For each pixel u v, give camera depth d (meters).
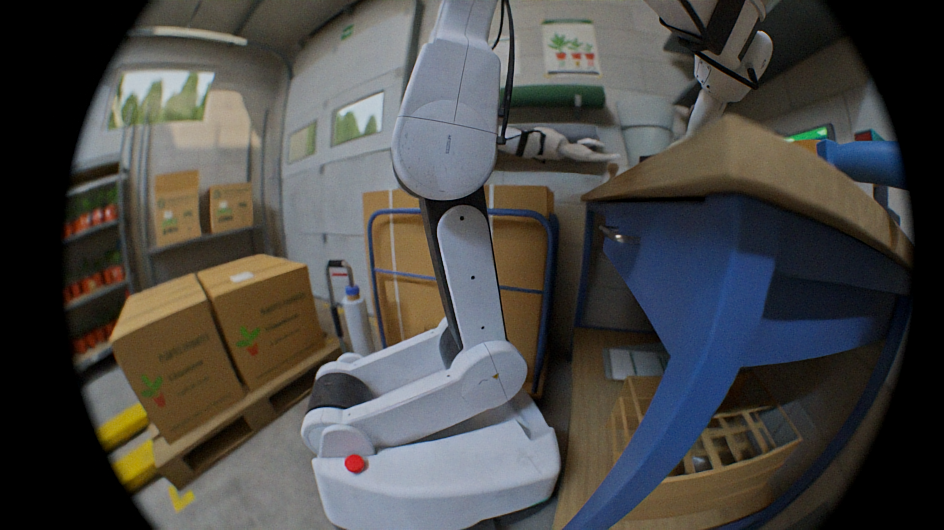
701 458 0.349
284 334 0.797
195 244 1.209
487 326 0.437
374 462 0.329
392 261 0.999
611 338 1.055
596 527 0.162
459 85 0.287
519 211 0.728
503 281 0.855
